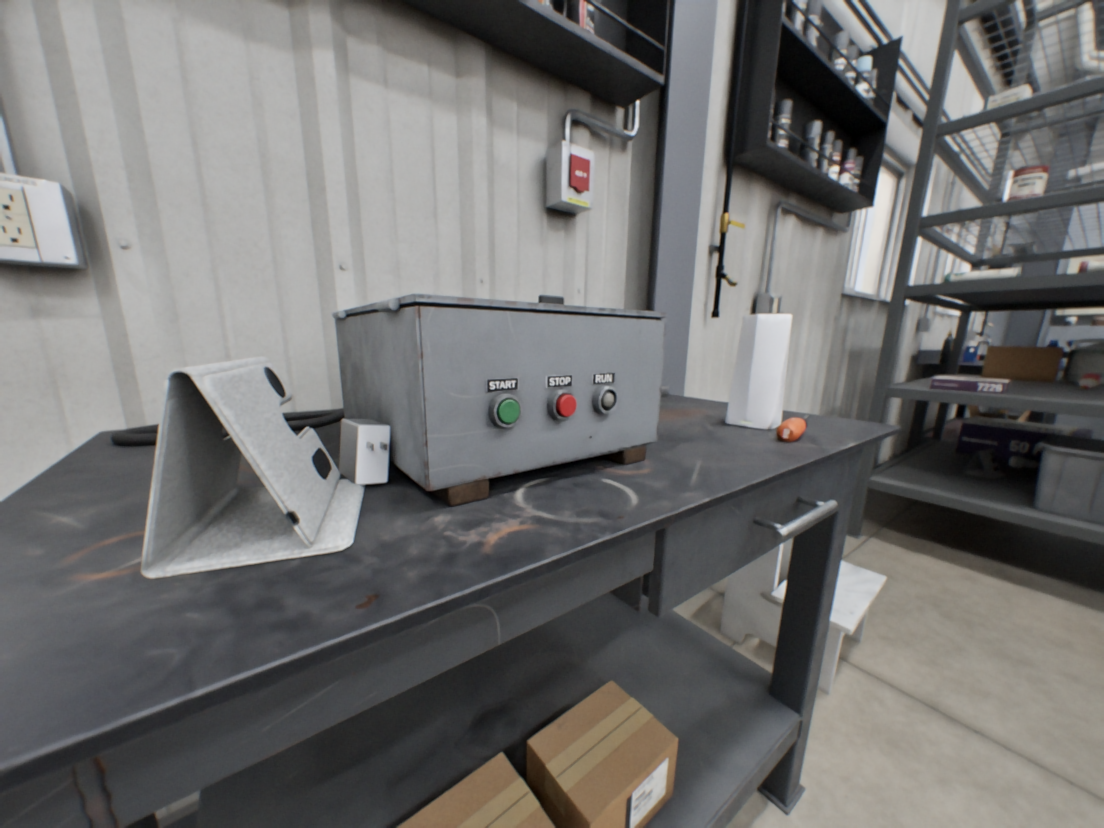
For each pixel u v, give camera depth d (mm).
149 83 624
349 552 285
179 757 206
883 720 1119
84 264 591
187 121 655
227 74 672
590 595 373
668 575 438
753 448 576
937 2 2617
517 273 1051
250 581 250
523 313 368
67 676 179
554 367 400
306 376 818
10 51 546
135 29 606
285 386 375
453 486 360
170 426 242
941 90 1718
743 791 719
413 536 309
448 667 294
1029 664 1322
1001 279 1653
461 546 295
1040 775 981
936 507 2582
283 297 770
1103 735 1084
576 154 993
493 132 950
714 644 1045
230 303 728
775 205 1709
